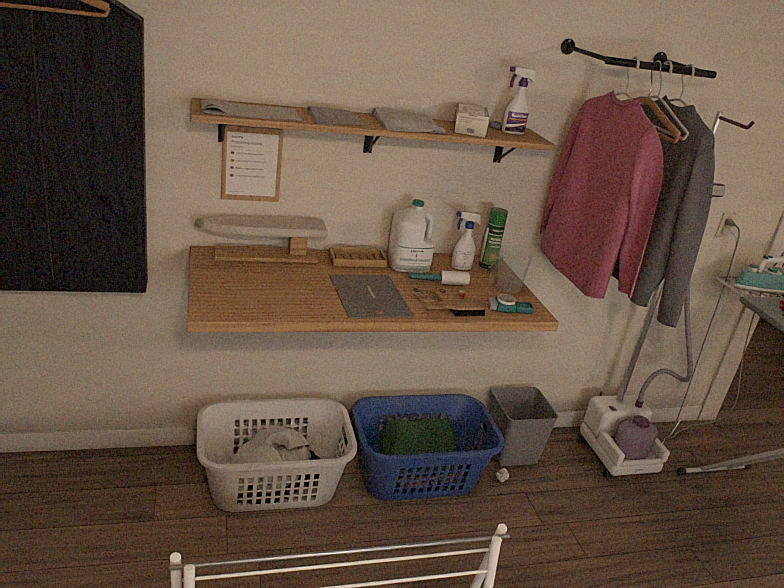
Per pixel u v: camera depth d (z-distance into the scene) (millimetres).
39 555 2203
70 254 2182
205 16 2063
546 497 2812
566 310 2954
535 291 2864
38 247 2151
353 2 2149
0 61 1880
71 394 2556
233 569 2270
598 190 2315
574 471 2989
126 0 1990
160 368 2598
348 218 2497
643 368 3239
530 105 2462
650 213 2132
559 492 2851
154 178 2255
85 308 2409
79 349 2478
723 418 3551
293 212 2433
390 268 2461
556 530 2650
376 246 2579
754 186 2889
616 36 2418
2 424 2544
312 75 2224
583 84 2474
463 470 2650
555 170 2558
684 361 3287
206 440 2584
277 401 2692
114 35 1916
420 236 2385
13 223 2097
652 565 2554
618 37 2421
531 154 2557
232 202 2360
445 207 2573
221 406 2633
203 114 1985
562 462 3034
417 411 2881
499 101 2426
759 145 2795
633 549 2615
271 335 2650
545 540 2594
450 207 2578
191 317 1954
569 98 2487
